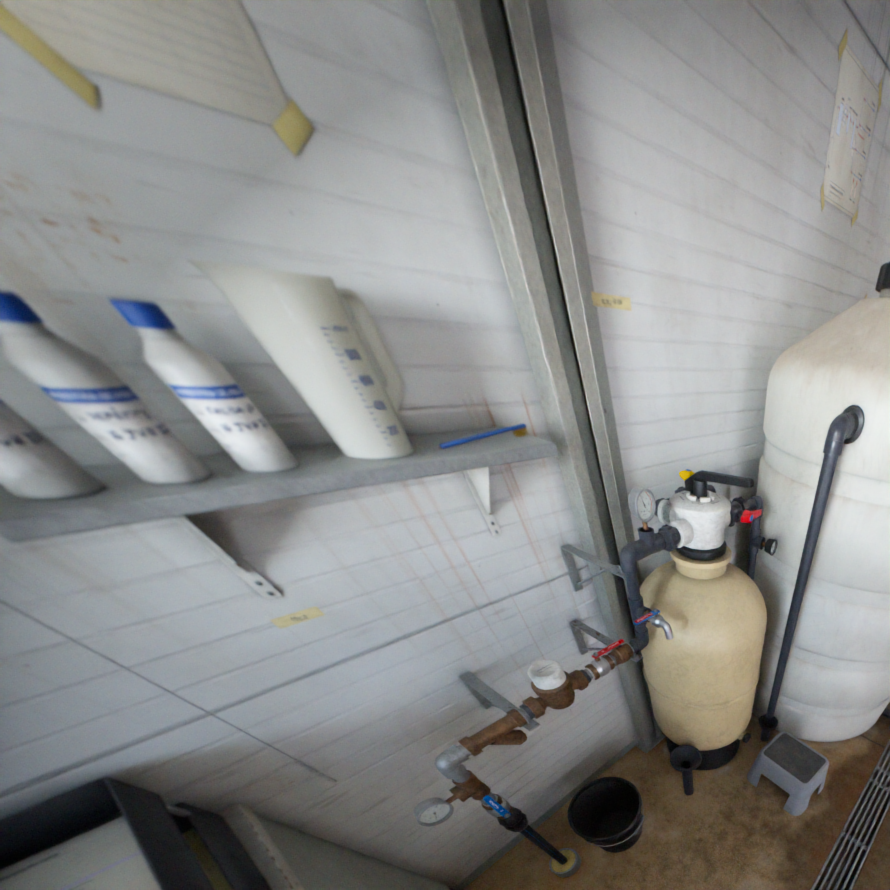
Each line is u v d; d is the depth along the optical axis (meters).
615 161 0.633
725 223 0.843
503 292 0.602
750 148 0.804
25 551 0.401
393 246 0.494
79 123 0.328
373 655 0.709
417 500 0.646
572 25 0.522
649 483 1.038
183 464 0.388
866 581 1.114
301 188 0.424
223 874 0.520
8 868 0.470
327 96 0.409
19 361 0.310
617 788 1.384
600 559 0.885
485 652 0.893
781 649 1.344
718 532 0.923
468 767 1.024
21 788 0.474
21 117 0.311
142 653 0.495
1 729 0.441
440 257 0.531
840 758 1.802
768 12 0.705
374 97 0.431
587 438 0.829
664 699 1.248
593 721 1.384
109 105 0.333
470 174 0.516
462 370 0.610
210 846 0.546
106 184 0.347
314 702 0.672
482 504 0.727
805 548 1.025
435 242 0.521
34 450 0.328
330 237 0.453
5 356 0.349
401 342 0.541
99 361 0.336
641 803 1.271
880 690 1.570
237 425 0.401
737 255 0.906
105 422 0.346
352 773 0.786
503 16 0.471
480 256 0.562
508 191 0.519
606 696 1.372
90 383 0.331
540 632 0.993
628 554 0.783
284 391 0.482
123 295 0.377
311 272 0.455
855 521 0.996
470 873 1.253
